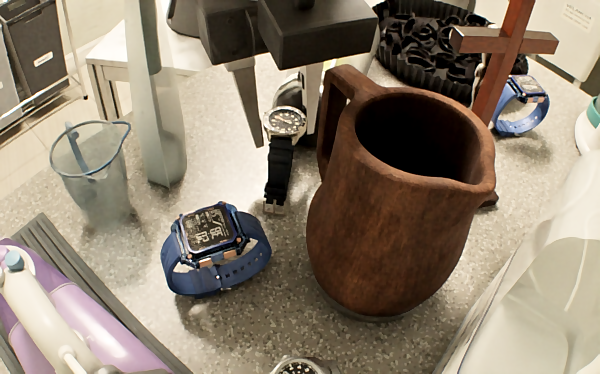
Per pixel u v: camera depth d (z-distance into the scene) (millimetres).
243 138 526
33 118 1882
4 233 415
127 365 284
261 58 637
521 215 478
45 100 1830
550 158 547
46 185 462
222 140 522
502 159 536
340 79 328
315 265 357
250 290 401
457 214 267
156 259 414
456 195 254
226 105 563
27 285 243
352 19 264
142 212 448
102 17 2097
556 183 517
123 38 862
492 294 290
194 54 824
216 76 603
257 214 456
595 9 1227
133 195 461
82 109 1931
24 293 237
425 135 345
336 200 307
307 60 279
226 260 420
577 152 563
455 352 293
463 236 301
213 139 522
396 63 616
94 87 871
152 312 379
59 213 439
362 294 330
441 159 348
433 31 664
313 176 494
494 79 380
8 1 1554
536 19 1441
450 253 303
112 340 295
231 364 355
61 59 1773
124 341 297
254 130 434
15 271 250
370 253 302
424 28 712
